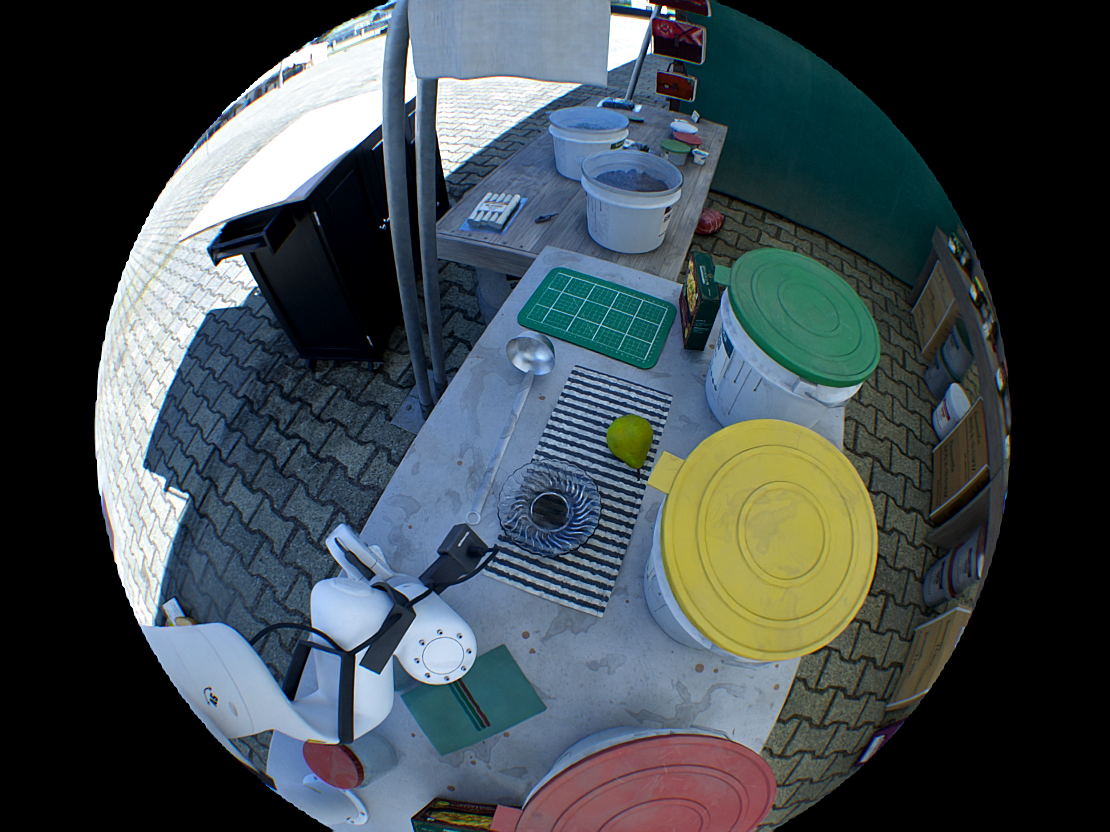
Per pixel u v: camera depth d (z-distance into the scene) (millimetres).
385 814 400
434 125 703
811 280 573
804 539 390
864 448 1575
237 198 1060
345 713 266
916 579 1267
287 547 1415
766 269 579
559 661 552
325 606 306
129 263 3525
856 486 414
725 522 403
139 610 1106
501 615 584
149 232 3774
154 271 2637
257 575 1352
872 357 503
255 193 1042
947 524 1175
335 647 292
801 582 367
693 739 301
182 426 1677
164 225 3417
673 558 386
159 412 1731
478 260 1287
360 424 1662
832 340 515
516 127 2978
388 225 1559
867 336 522
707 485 421
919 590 1236
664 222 1125
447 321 1910
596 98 1926
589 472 682
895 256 2024
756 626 352
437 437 720
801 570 374
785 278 571
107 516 1344
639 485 671
